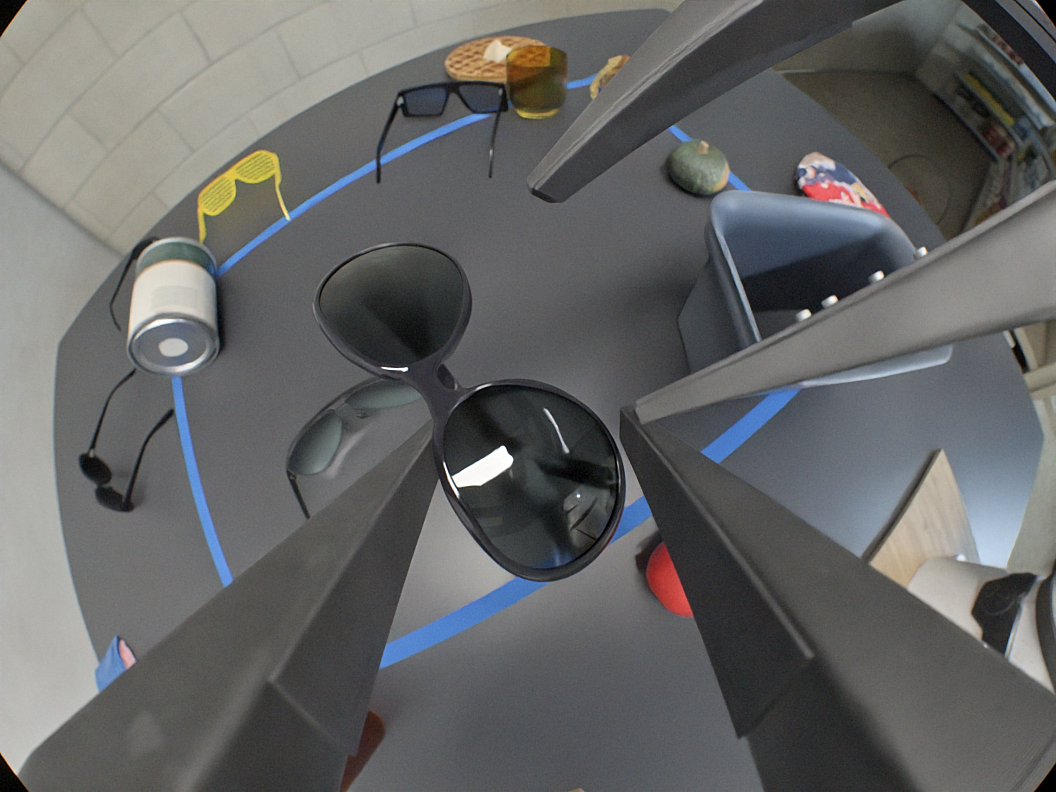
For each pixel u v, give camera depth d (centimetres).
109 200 54.7
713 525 5.1
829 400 29.3
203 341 29.4
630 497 27.9
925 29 130.2
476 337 31.8
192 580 25.9
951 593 17.4
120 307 36.2
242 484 28.7
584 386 30.3
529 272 33.4
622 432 11.2
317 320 10.6
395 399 29.4
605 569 26.5
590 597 25.9
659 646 24.5
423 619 25.6
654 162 37.4
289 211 37.5
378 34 72.5
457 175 37.3
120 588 24.9
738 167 37.5
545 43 47.2
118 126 41.8
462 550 27.1
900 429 28.1
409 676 24.2
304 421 30.2
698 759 20.9
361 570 5.1
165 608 24.7
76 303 48.6
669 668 23.9
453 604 26.0
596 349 31.2
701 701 22.7
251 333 33.0
